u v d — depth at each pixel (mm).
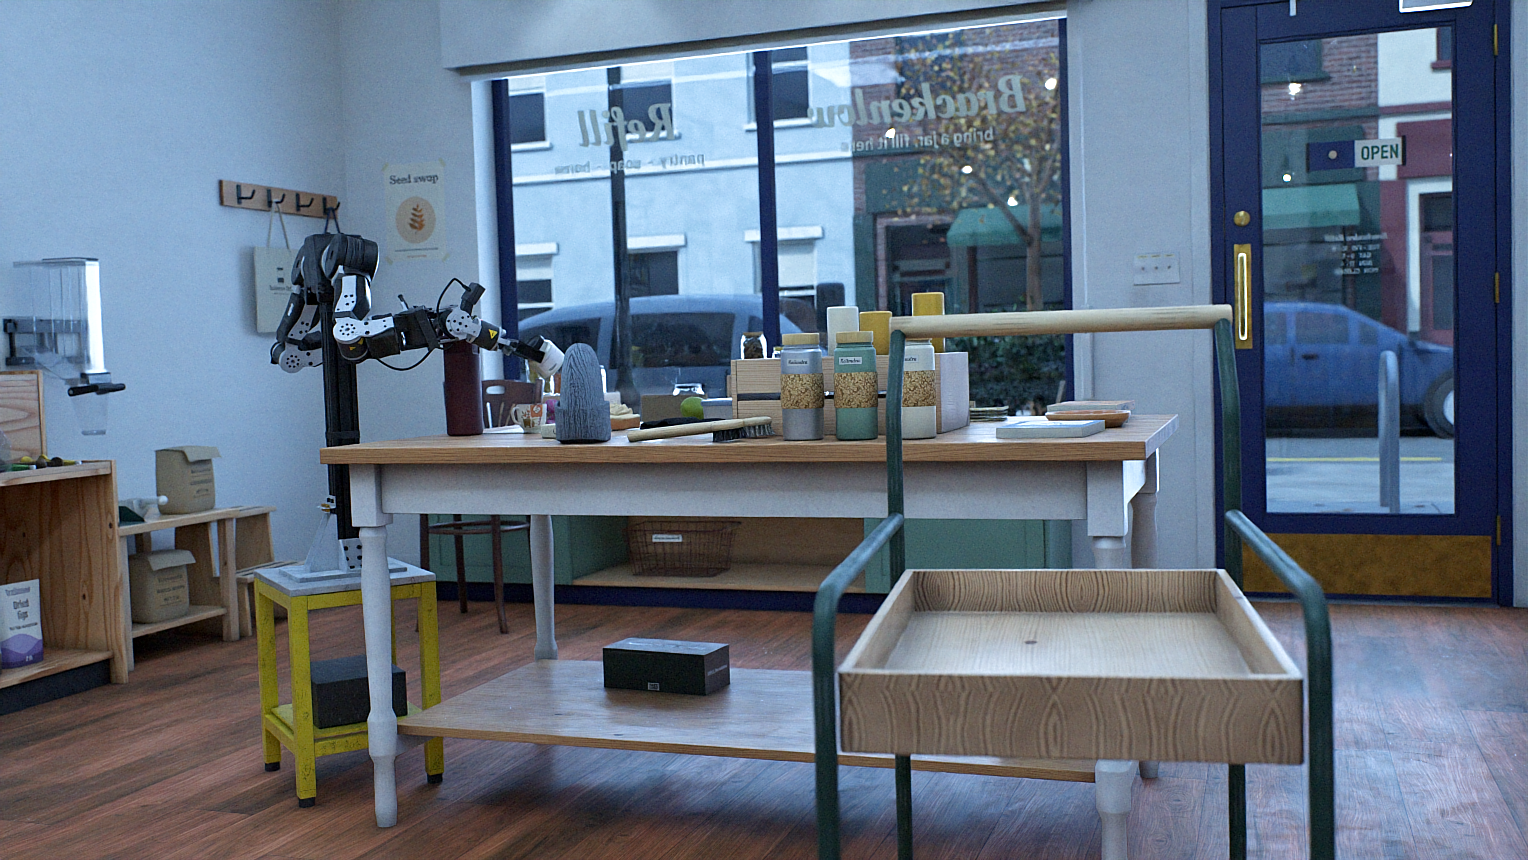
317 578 3132
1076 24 5200
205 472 4902
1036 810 2881
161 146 5249
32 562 4419
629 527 5547
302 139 6014
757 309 9653
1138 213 5166
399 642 4832
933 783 3081
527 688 3226
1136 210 5168
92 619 4351
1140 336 5189
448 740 3559
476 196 6086
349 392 3235
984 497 2457
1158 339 5169
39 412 4373
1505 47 4734
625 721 2906
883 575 5000
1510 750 3186
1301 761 1201
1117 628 1701
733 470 2611
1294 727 1200
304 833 2885
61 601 4389
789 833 2791
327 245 3172
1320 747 1183
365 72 6231
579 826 2873
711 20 5554
